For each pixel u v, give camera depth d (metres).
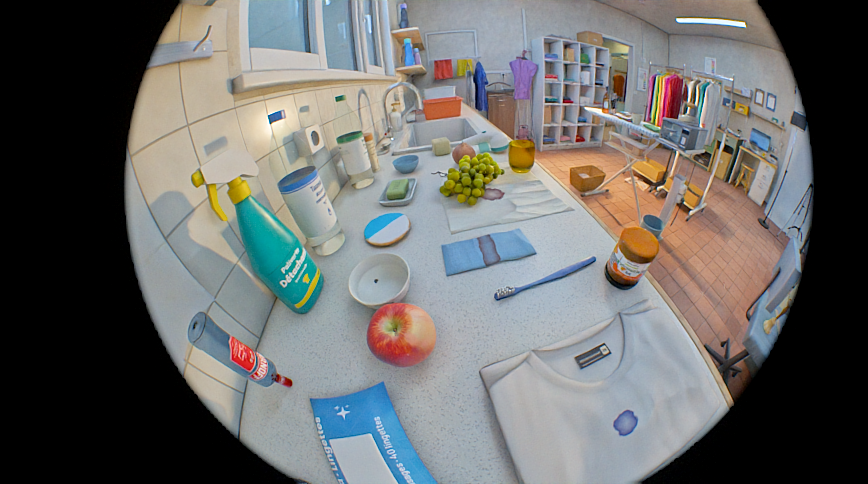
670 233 1.316
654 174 1.890
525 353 0.180
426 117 1.454
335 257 0.336
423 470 0.056
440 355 0.191
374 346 0.152
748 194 1.321
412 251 0.352
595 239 0.335
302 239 0.360
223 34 0.105
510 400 0.128
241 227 0.152
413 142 1.302
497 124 3.107
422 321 0.178
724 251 0.895
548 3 2.342
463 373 0.171
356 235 0.394
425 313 0.194
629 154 1.303
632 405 0.084
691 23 1.501
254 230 0.165
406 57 1.598
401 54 1.948
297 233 0.347
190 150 0.099
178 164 0.079
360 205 0.499
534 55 2.702
